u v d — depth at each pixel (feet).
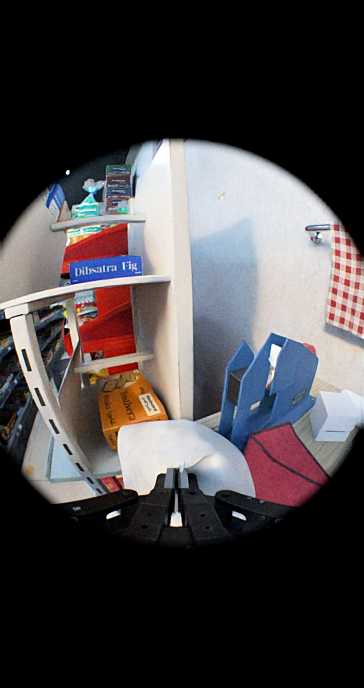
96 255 2.071
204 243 2.203
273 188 0.973
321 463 0.441
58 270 1.239
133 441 0.578
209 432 0.558
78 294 17.739
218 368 2.476
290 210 0.940
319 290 0.962
